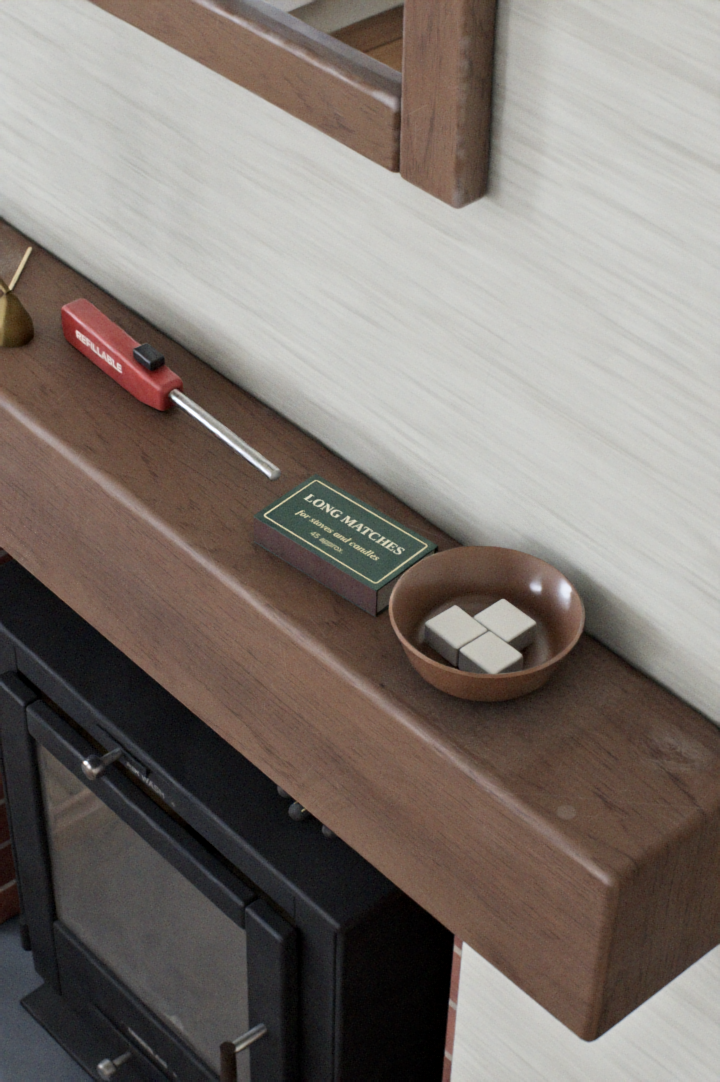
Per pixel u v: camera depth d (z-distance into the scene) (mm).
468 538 1523
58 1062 2596
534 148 1289
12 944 2736
